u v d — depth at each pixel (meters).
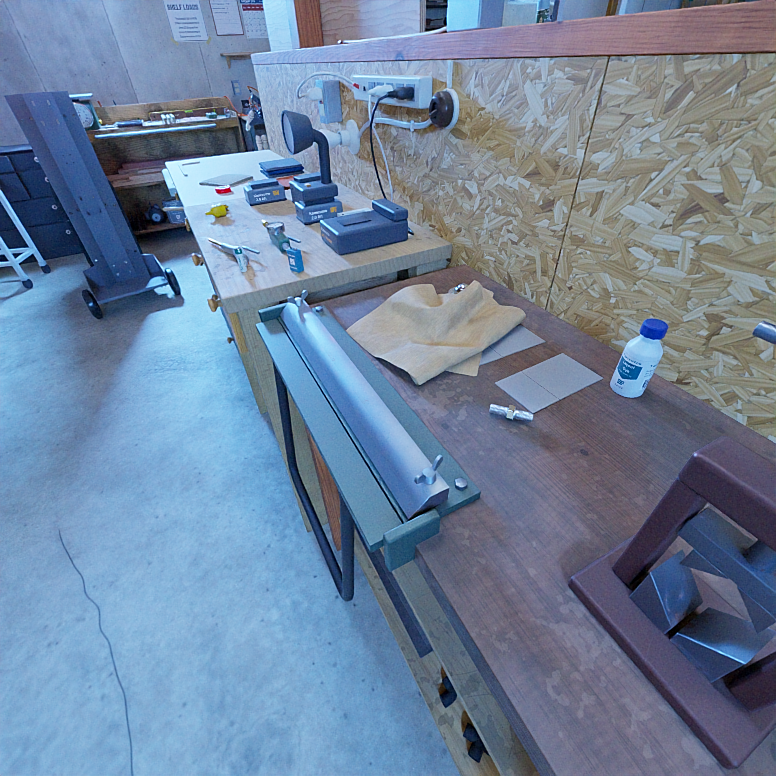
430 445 0.472
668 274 0.521
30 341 2.332
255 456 1.592
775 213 0.407
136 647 1.082
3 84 2.916
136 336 2.332
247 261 0.858
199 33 3.245
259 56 1.740
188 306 2.597
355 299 0.787
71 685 1.020
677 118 0.456
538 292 0.735
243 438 1.670
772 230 0.414
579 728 0.280
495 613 0.340
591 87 0.530
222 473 1.531
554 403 0.537
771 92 0.381
